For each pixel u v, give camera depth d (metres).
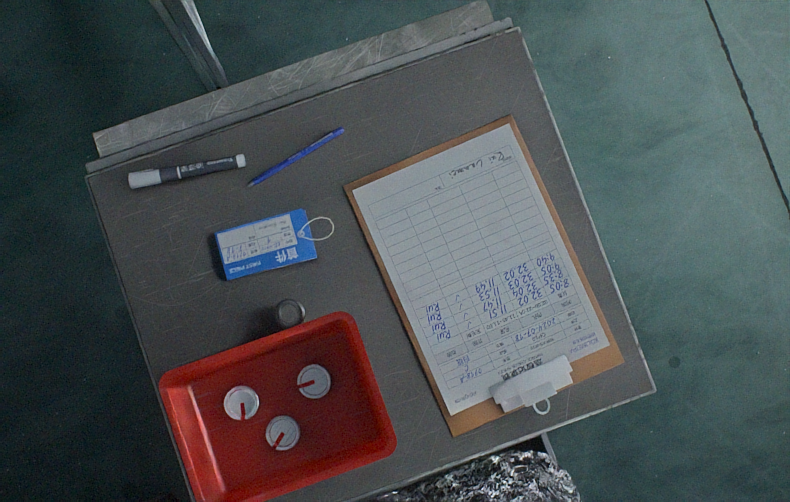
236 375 1.302
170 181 1.329
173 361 1.307
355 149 1.334
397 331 1.312
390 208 1.323
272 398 1.299
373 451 1.221
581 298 1.313
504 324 1.309
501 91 1.341
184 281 1.317
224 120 1.350
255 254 1.310
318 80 1.359
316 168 1.331
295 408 1.298
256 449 1.293
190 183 1.329
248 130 1.335
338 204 1.327
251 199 1.327
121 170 1.330
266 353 1.300
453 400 1.299
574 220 1.326
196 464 1.221
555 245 1.319
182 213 1.325
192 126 1.351
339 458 1.258
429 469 1.295
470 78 1.343
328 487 1.293
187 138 1.347
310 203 1.327
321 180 1.330
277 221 1.314
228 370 1.301
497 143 1.331
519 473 1.846
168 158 1.332
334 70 1.361
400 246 1.318
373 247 1.319
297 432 1.281
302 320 1.278
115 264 1.321
